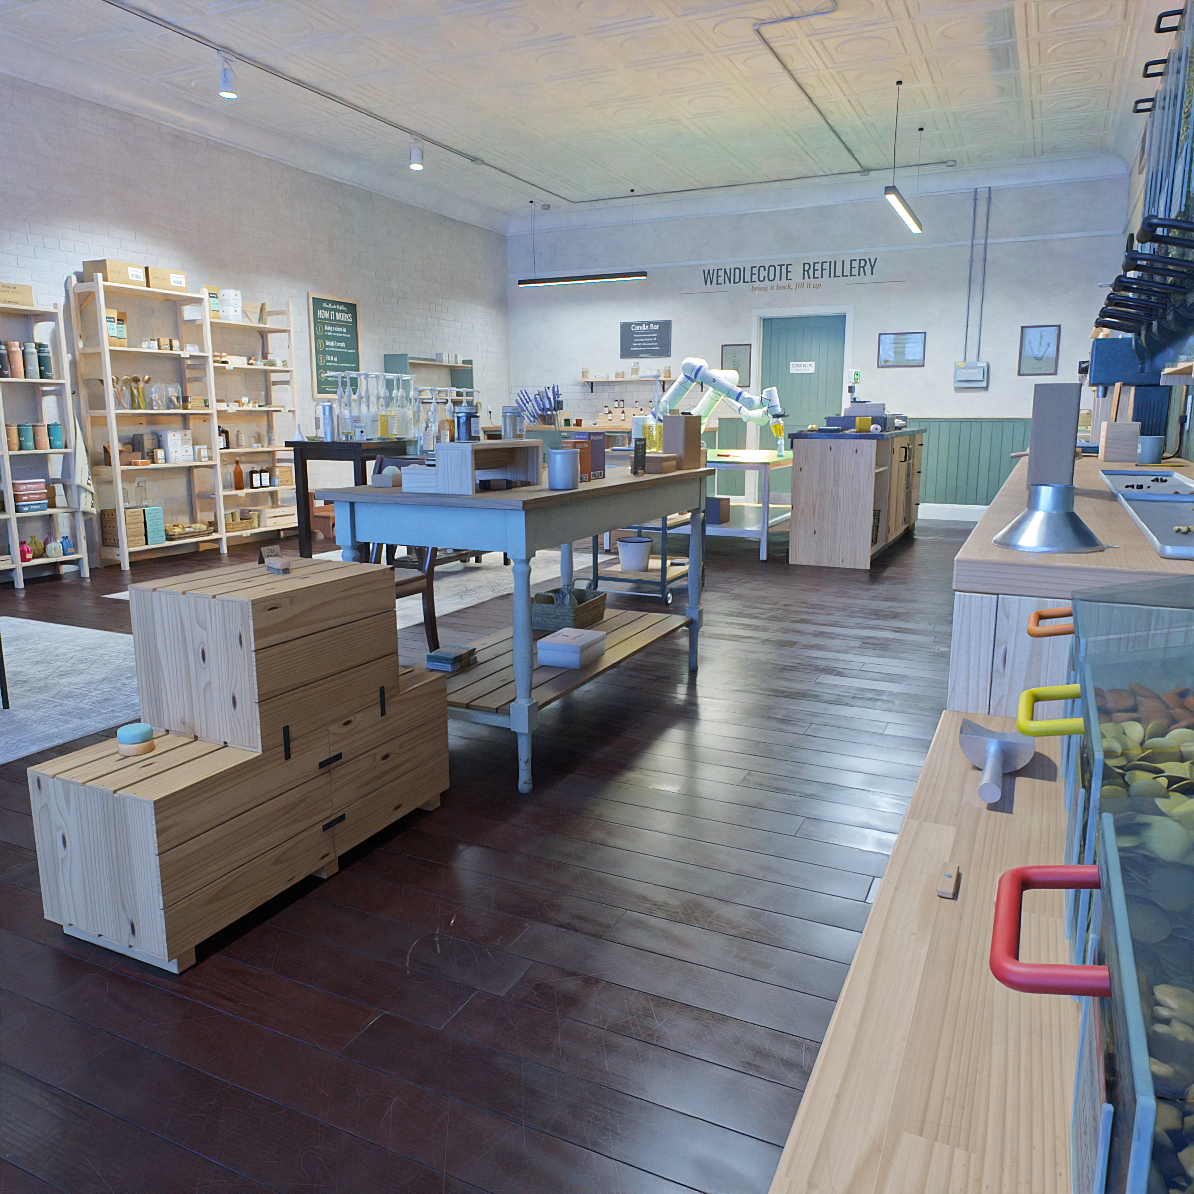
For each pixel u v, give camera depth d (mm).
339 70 6166
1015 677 1055
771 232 9592
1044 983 320
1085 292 8476
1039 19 5372
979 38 5643
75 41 5667
